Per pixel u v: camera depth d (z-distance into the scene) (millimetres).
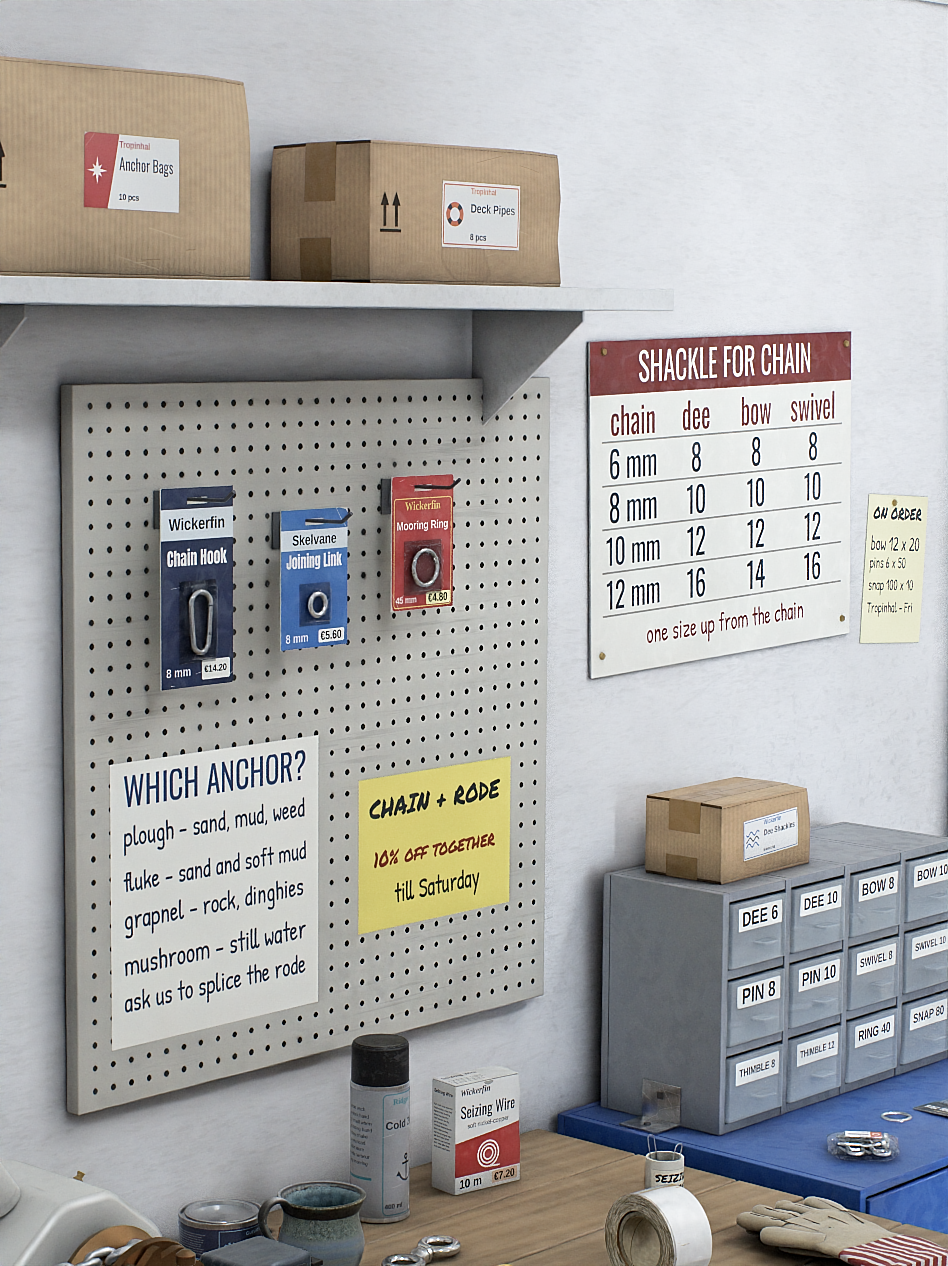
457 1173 3240
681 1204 2911
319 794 3171
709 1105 3456
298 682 3133
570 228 3450
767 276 3753
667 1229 2884
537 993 3480
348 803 3207
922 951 3746
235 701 3064
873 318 3942
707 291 3660
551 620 3482
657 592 3623
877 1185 3265
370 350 3211
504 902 3420
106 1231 2553
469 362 3335
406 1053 3137
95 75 2646
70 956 2934
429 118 3252
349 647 3188
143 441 2938
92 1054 2953
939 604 4124
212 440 3009
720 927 3423
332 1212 2896
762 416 3759
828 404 3868
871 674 4008
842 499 3911
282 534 3022
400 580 3163
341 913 3213
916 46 3968
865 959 3647
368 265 2945
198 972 3055
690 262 3629
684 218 3613
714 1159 3380
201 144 2753
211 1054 3079
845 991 3627
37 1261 2537
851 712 3979
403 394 3220
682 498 3646
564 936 3549
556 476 3467
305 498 3118
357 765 3213
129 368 2949
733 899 3434
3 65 2564
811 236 3819
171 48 2956
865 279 3920
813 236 3822
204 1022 3067
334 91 3136
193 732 3022
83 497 2884
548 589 3473
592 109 3463
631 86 3514
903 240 3982
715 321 3677
